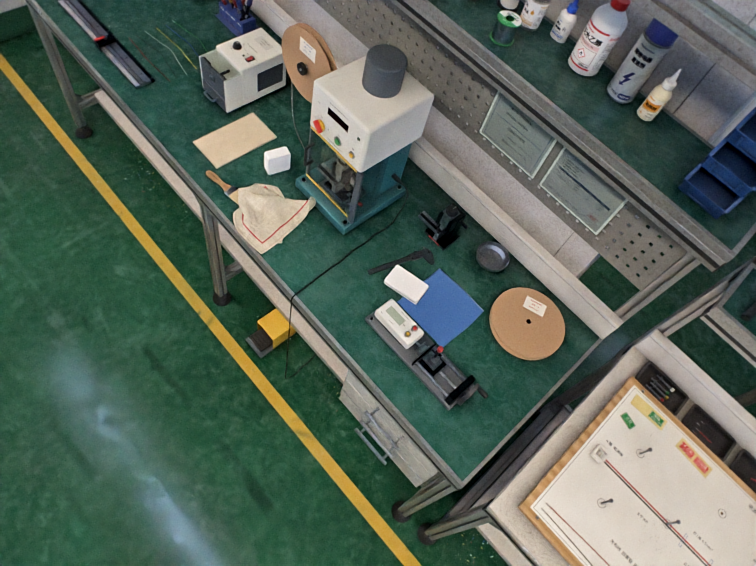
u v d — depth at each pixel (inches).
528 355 65.95
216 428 86.37
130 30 82.26
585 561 55.16
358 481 86.13
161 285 96.38
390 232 72.37
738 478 62.29
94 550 75.71
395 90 58.86
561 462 59.75
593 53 47.34
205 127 75.66
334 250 69.59
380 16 69.83
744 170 42.45
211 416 87.12
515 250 72.71
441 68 66.96
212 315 95.29
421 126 64.16
